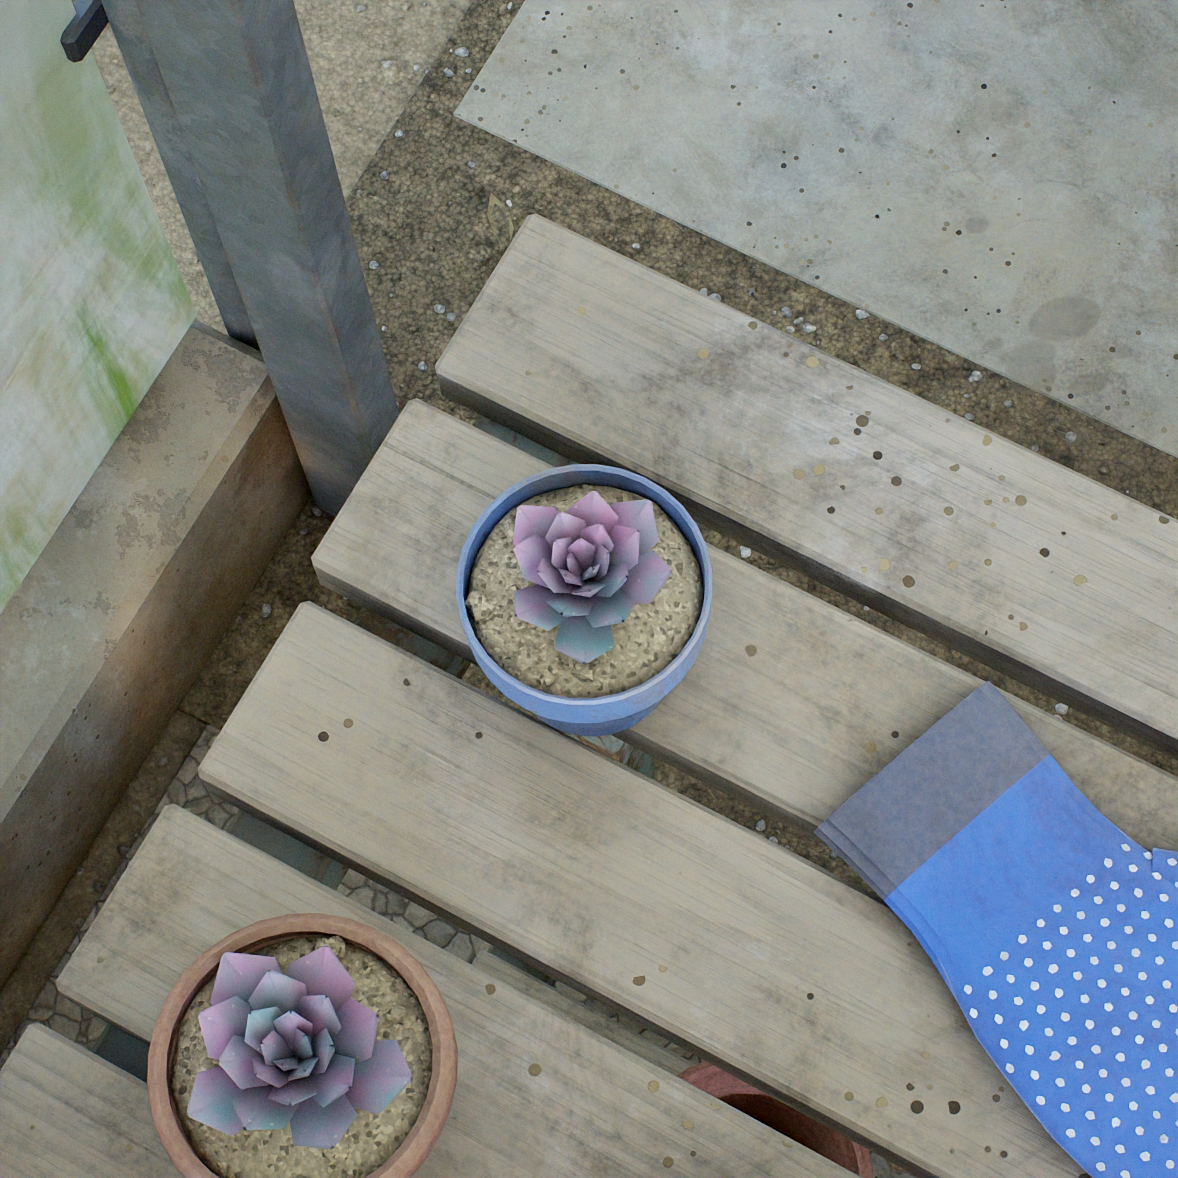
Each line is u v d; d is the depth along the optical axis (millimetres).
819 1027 807
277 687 850
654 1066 806
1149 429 1707
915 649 847
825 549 859
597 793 834
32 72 1258
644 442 874
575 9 1825
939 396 1721
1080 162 1773
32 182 1309
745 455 871
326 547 865
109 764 1597
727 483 868
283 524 1685
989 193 1767
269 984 723
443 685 848
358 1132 732
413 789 837
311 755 842
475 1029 811
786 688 844
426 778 838
